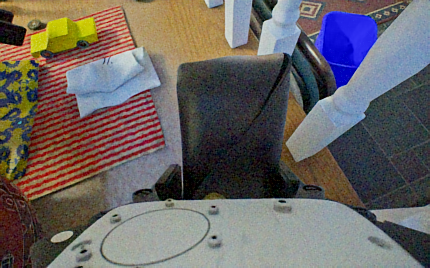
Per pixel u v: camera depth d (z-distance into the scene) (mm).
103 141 344
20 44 348
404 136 1288
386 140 1285
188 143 136
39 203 316
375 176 1210
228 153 126
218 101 124
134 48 415
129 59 376
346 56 1374
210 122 128
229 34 389
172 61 404
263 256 53
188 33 428
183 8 456
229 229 65
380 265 51
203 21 439
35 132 357
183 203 89
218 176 131
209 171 137
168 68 398
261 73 122
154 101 373
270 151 124
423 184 1181
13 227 205
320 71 508
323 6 1717
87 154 337
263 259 52
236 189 132
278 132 123
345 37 1298
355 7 1695
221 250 55
